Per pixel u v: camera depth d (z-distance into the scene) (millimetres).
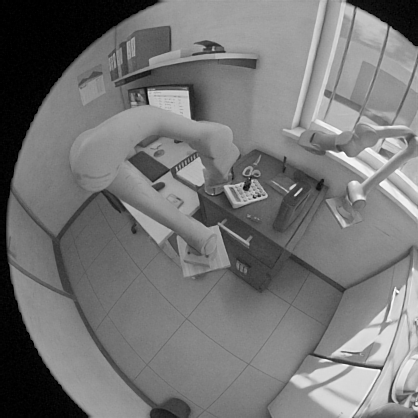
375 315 673
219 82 661
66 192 1160
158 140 1121
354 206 593
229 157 346
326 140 491
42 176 679
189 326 1131
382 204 646
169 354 977
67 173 1063
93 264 1226
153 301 1185
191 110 752
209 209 746
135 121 128
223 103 766
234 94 688
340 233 958
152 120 152
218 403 799
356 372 473
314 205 715
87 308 978
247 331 1164
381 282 810
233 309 1246
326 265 1268
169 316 1146
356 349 618
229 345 1091
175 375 886
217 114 850
